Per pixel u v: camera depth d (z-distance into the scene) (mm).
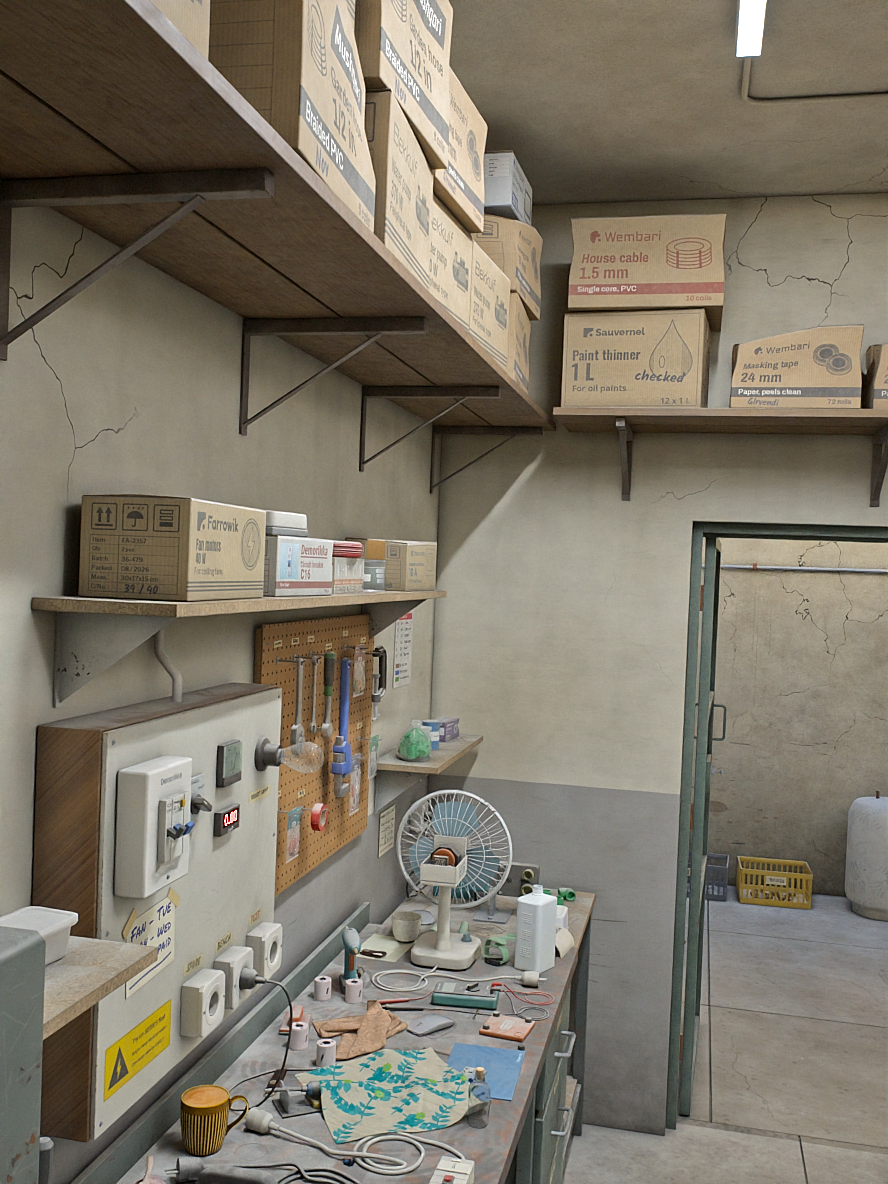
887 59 2608
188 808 1650
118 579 1576
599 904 3726
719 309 3289
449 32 2063
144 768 1579
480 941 2886
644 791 3687
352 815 2941
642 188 3542
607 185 3528
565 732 3743
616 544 3695
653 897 3685
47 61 1070
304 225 1558
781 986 5098
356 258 1716
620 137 3136
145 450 1823
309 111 1374
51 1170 1493
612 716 3707
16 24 997
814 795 6622
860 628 6549
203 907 1861
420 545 2842
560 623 3742
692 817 3795
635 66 2695
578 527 3723
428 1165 1858
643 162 3319
